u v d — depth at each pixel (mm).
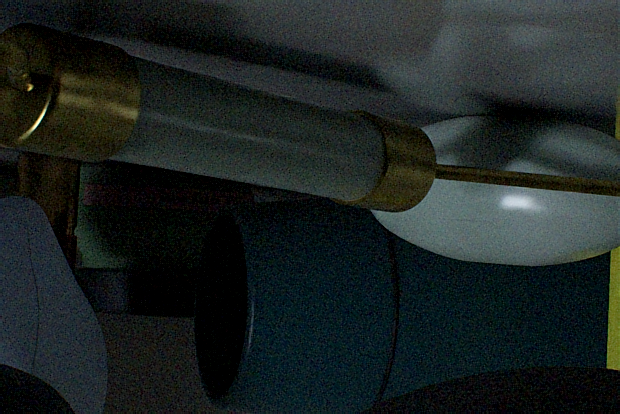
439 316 342
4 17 165
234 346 379
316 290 335
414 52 176
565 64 180
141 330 533
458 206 235
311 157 191
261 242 338
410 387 345
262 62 193
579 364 352
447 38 164
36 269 303
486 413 52
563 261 234
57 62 153
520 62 180
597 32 155
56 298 301
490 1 140
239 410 350
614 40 159
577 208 224
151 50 186
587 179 218
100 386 310
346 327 336
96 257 451
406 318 340
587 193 219
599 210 223
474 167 218
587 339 352
